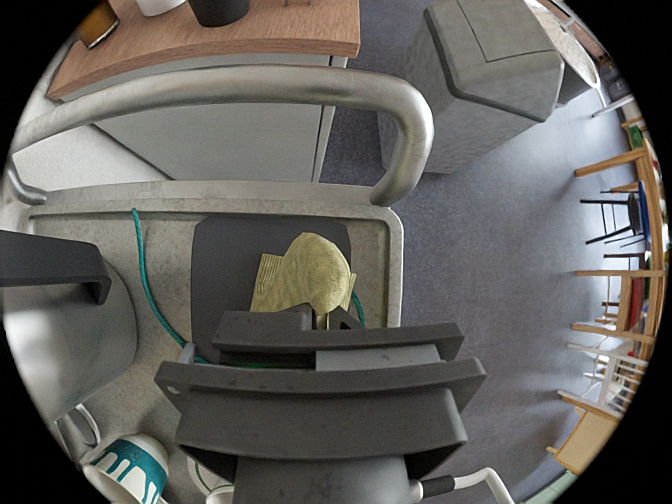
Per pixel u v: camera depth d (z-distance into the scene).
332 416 0.061
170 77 0.114
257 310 0.195
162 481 0.148
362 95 0.131
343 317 0.127
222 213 0.209
